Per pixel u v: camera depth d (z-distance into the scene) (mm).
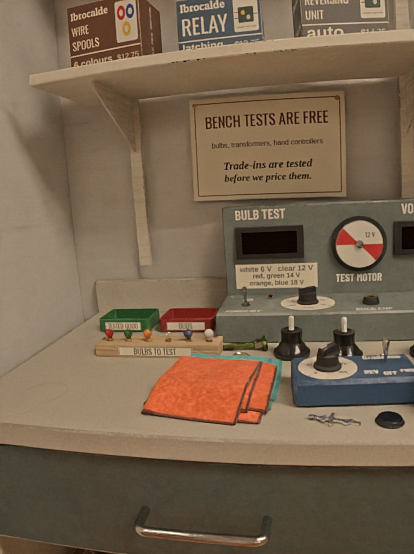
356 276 783
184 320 784
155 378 600
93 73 655
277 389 533
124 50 687
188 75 707
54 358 696
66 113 917
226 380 528
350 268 777
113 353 689
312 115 811
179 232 922
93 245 964
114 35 687
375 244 754
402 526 429
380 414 449
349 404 483
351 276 785
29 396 560
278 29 806
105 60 699
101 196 939
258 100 824
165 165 900
